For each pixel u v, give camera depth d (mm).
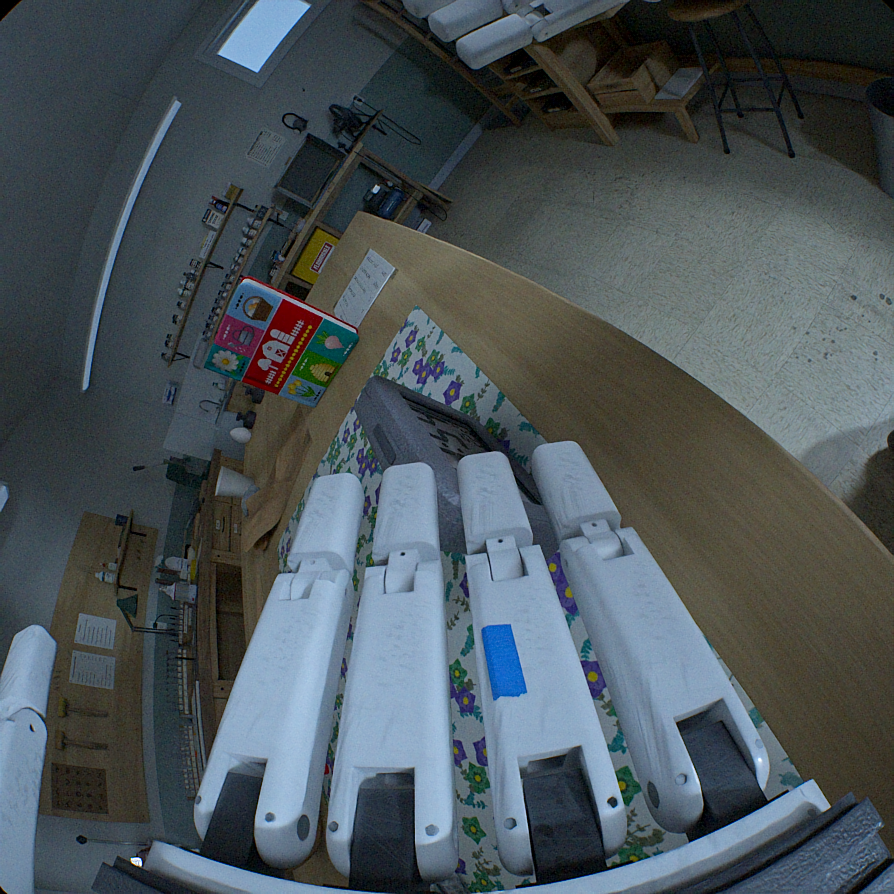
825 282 657
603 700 157
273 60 1625
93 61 668
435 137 2548
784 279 762
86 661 1221
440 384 342
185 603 1741
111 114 1178
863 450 551
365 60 1885
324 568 72
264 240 2626
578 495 76
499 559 67
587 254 1399
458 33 88
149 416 2915
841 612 90
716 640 129
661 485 172
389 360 440
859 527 93
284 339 501
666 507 167
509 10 81
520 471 227
